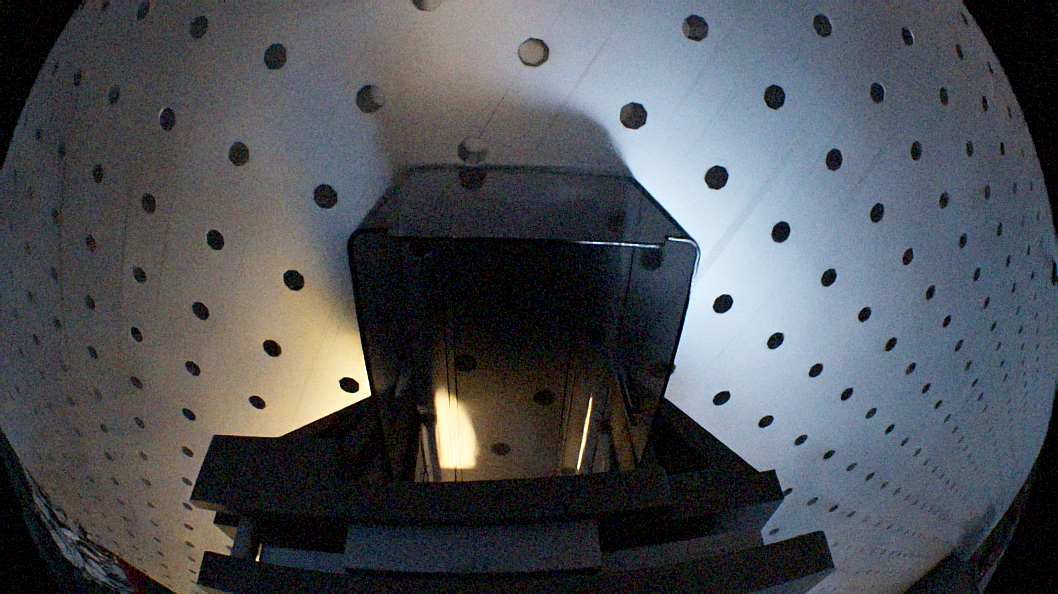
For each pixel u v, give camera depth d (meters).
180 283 0.113
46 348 0.123
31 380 0.133
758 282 0.119
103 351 0.124
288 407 0.137
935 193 0.104
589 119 0.097
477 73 0.091
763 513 0.091
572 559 0.064
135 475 0.163
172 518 0.181
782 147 0.099
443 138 0.098
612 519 0.069
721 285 0.119
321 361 0.128
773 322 0.127
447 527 0.069
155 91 0.083
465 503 0.070
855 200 0.106
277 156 0.097
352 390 0.136
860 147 0.098
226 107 0.089
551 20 0.085
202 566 0.060
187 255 0.108
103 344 0.123
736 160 0.101
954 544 0.326
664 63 0.090
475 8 0.083
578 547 0.065
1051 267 0.118
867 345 0.134
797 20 0.082
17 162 0.077
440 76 0.090
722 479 0.094
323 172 0.100
